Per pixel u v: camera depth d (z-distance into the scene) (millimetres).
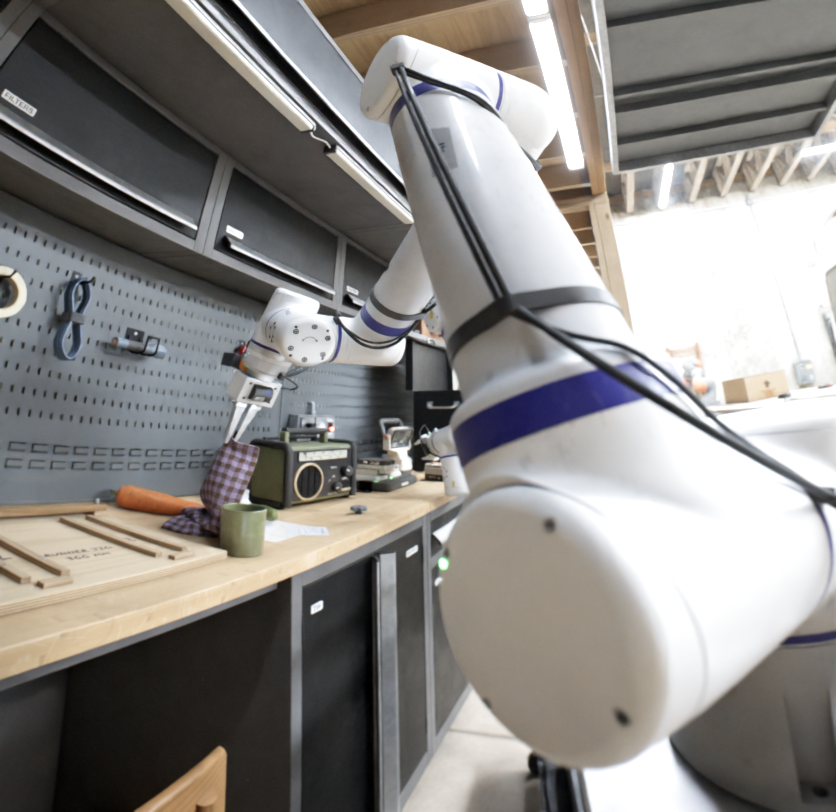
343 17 1822
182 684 459
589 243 3806
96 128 871
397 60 590
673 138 2340
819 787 96
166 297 1145
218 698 439
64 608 294
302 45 1154
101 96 897
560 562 151
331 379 1763
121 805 306
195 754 370
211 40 863
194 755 369
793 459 230
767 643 123
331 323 836
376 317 817
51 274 847
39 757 339
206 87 1025
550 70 1866
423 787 545
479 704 890
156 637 524
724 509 172
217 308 1315
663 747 155
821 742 113
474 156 440
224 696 441
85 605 312
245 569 520
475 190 402
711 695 100
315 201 1547
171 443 978
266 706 425
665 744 157
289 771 346
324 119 1186
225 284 1340
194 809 157
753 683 154
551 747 99
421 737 627
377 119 629
